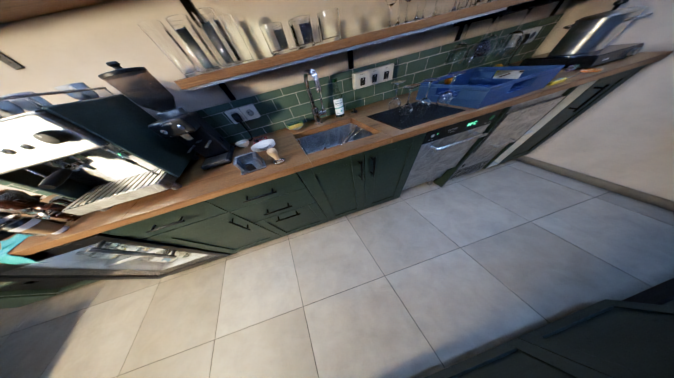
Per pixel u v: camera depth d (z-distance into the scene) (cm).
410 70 92.2
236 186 58.9
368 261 104.5
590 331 54.3
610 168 104.6
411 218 122.5
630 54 73.9
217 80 53.0
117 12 49.2
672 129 82.0
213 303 103.4
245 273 114.8
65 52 52.3
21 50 49.6
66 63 54.1
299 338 82.2
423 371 66.7
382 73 85.5
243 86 74.7
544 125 101.0
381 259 103.9
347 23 67.6
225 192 59.8
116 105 54.9
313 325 85.1
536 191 119.4
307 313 89.6
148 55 58.2
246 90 76.3
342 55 76.5
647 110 85.1
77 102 44.2
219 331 91.2
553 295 76.2
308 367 73.8
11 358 101.8
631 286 73.5
